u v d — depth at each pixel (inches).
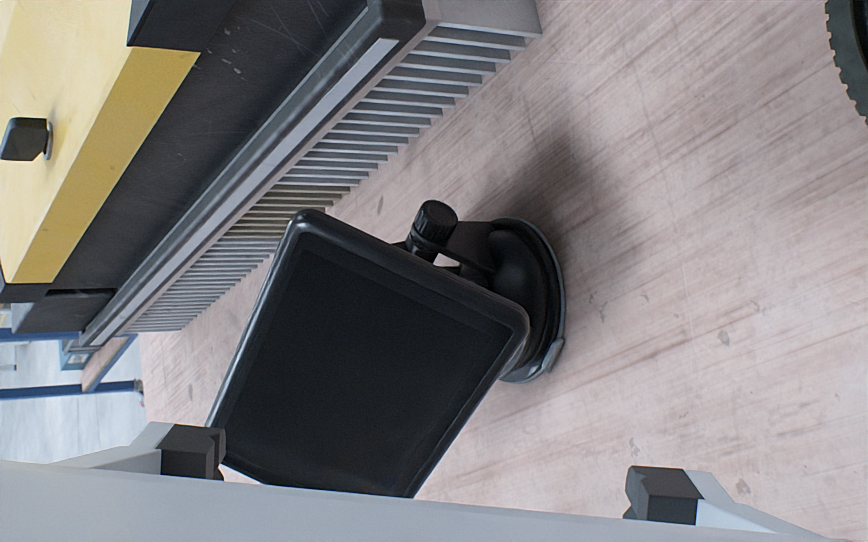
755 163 11.72
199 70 15.34
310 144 18.16
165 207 21.07
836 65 10.11
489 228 16.09
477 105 16.95
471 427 16.89
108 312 27.18
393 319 12.15
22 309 27.63
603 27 14.14
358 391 13.04
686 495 6.51
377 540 4.75
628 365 13.54
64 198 19.04
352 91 15.58
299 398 13.43
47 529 4.65
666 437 12.89
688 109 12.67
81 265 24.16
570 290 14.66
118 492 5.11
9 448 273.72
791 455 11.18
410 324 12.12
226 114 17.03
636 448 13.37
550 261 14.87
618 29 13.86
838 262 10.71
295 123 16.45
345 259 11.81
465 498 17.01
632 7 13.62
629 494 7.03
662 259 13.02
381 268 11.74
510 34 15.21
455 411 12.77
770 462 11.43
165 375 33.09
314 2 13.89
